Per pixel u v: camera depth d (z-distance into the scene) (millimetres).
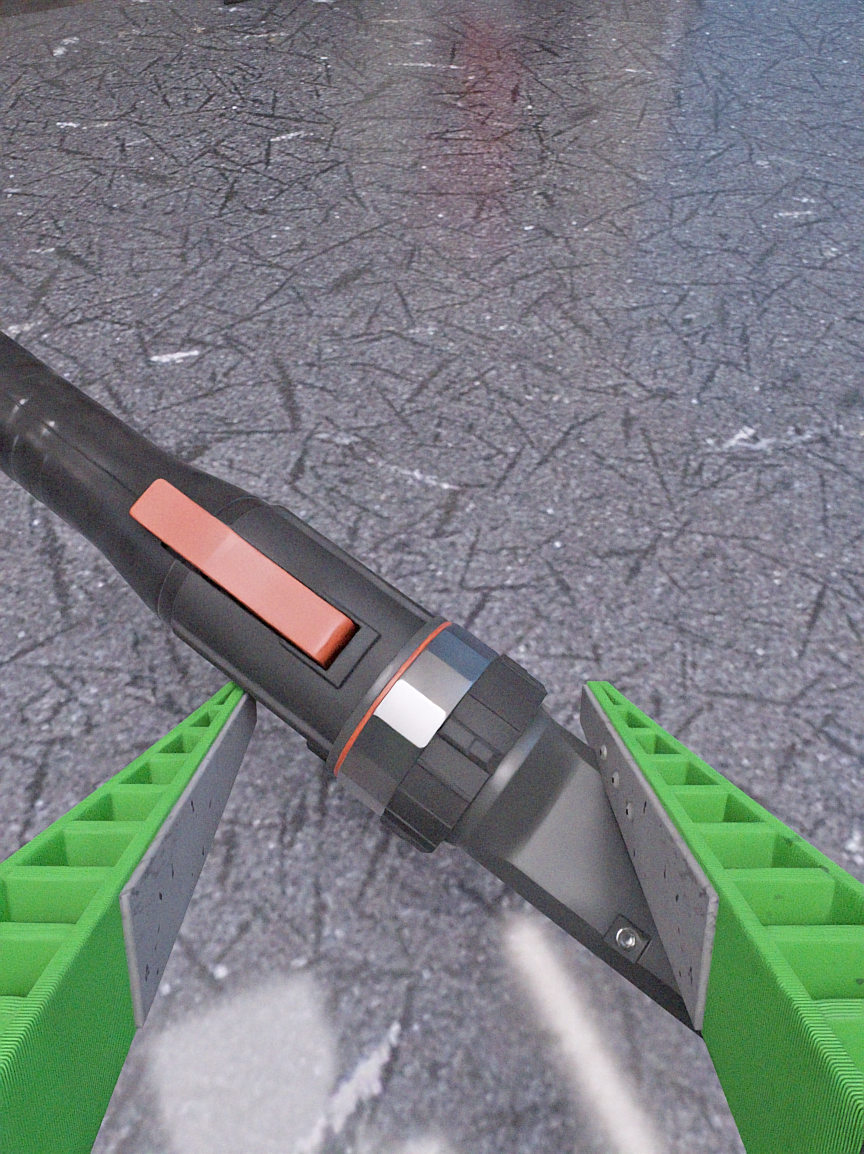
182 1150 249
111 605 369
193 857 114
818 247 534
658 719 334
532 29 743
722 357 469
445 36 735
